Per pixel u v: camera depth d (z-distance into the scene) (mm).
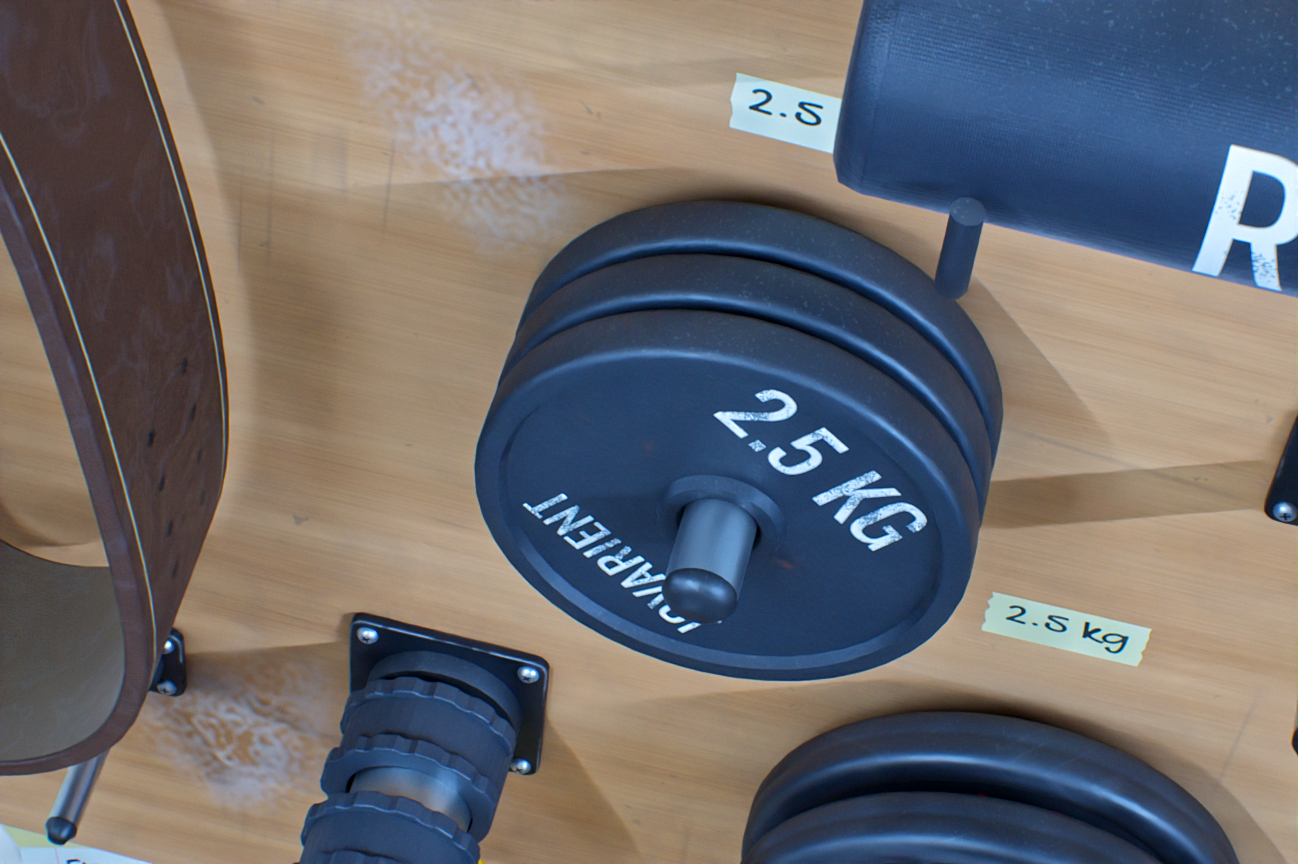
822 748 1191
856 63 833
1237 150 823
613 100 993
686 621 1058
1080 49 824
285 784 1345
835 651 1053
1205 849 1174
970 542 992
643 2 958
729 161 1002
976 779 1162
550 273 1020
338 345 1113
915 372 975
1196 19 826
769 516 1000
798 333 958
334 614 1240
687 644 1068
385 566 1208
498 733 1229
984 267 1014
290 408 1147
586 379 968
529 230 1047
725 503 999
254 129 1038
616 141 1006
